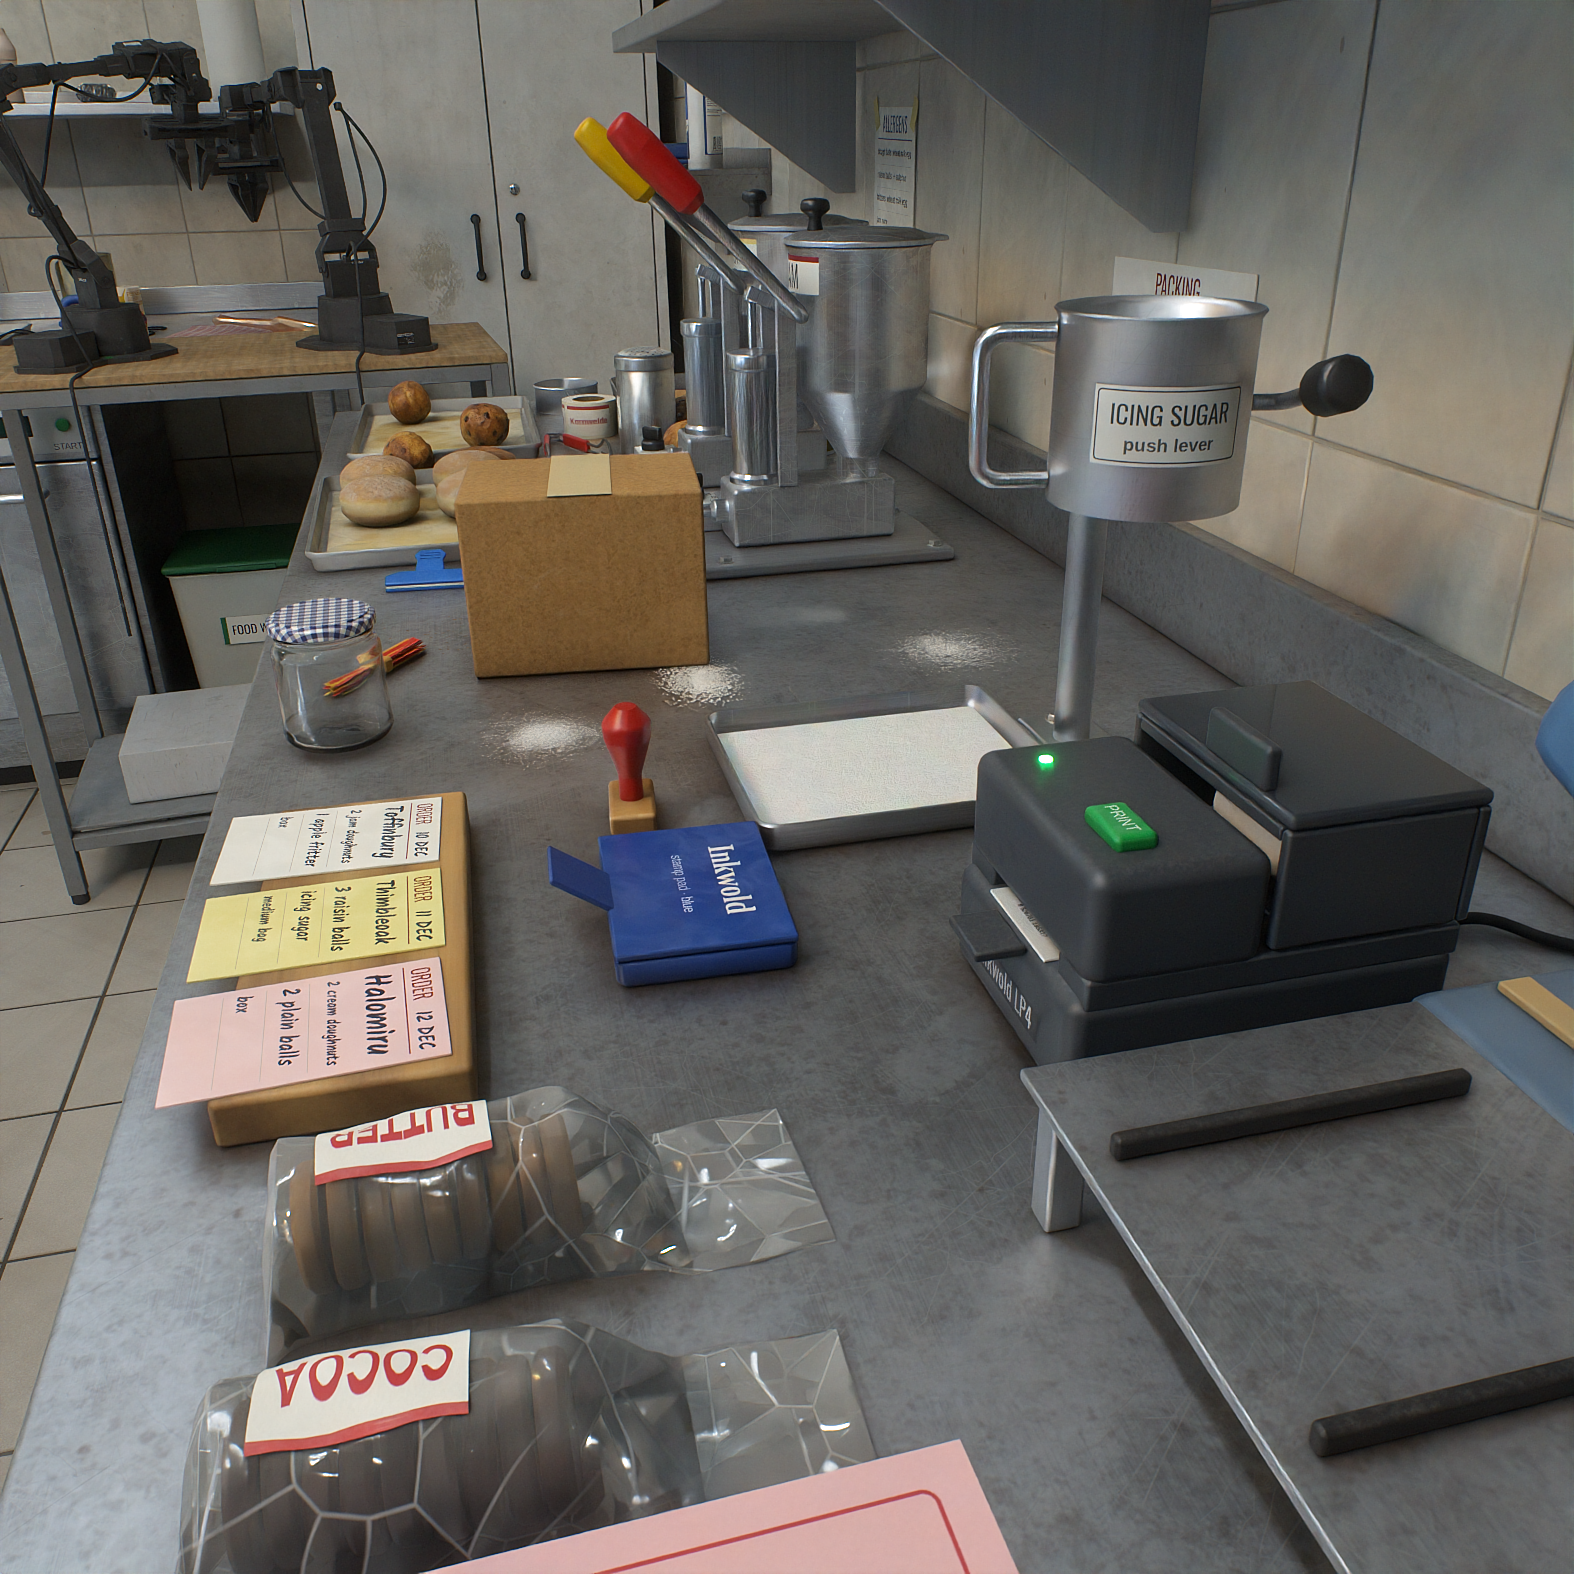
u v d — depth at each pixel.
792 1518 0.306
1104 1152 0.431
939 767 0.822
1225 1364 0.357
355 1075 0.529
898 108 1.539
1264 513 0.933
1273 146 0.874
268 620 0.837
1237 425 0.611
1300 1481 0.326
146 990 2.227
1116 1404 0.414
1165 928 0.504
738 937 0.623
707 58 1.617
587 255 2.893
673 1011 0.603
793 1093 0.550
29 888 2.535
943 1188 0.499
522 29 2.689
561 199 2.835
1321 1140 0.435
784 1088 0.553
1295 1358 0.358
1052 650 1.017
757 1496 0.311
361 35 2.628
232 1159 0.519
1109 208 1.094
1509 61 0.679
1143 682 0.955
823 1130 0.530
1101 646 1.023
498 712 0.921
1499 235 0.698
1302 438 0.882
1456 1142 0.433
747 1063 0.569
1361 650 0.809
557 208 2.840
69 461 2.652
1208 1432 0.404
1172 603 1.021
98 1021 2.147
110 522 2.711
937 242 1.475
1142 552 1.058
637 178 1.234
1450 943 0.544
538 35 2.700
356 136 2.697
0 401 2.113
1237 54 0.901
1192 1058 0.475
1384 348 0.794
